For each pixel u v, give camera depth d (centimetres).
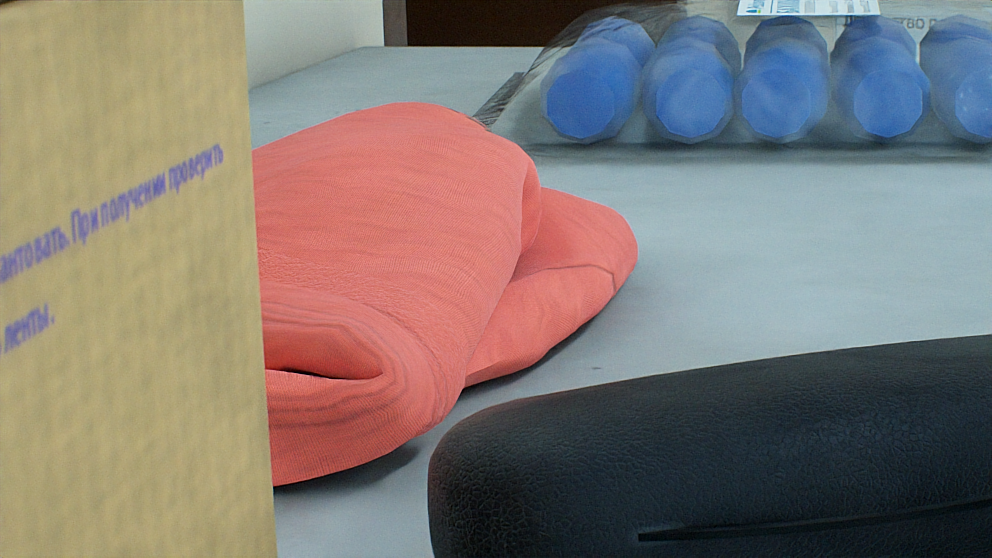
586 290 55.2
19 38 24.0
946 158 80.6
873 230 68.4
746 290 61.1
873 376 37.7
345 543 41.8
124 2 27.1
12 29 23.8
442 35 213.2
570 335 56.8
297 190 53.5
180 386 29.4
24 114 24.2
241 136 31.7
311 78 107.5
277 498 44.6
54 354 25.2
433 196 53.0
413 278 49.6
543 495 34.7
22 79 24.2
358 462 44.6
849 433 36.1
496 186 54.1
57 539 25.3
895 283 61.3
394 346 44.6
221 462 31.1
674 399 36.9
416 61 112.5
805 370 38.3
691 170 79.6
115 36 26.8
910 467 36.2
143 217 27.9
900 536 36.3
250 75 105.3
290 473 44.5
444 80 105.1
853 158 81.1
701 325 57.4
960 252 65.0
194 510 30.0
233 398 31.6
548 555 34.7
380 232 51.7
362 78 106.8
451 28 212.8
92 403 26.4
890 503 36.1
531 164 57.1
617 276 57.0
